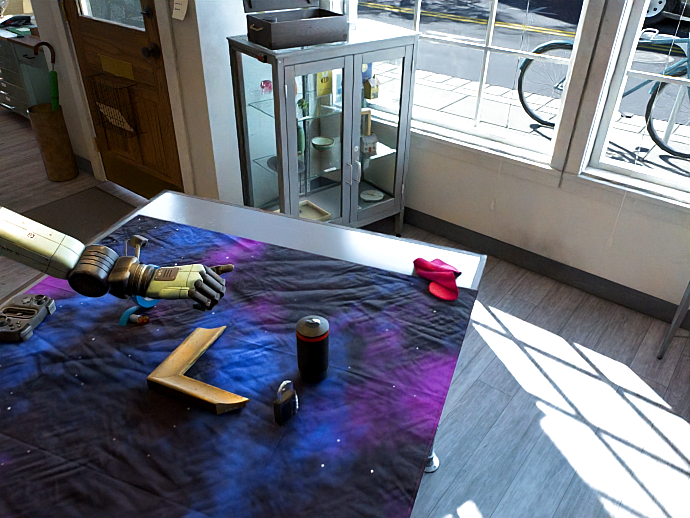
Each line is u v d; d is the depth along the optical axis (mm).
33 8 3392
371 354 1163
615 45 2263
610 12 2209
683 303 2233
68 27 3234
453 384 2263
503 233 2975
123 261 1012
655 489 1875
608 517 1787
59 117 3587
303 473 921
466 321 1258
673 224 2417
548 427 2087
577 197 2635
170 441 970
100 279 977
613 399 2210
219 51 2670
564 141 2542
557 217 2742
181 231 1570
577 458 1974
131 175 3521
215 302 1026
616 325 2595
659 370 2351
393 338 1206
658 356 2409
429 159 3070
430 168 3091
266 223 1620
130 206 3479
